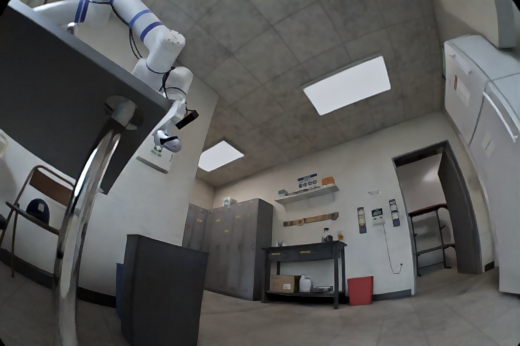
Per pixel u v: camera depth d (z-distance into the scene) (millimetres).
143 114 276
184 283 796
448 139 1937
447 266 2849
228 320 1351
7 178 379
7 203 224
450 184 2098
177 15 1445
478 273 1007
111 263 993
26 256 415
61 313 89
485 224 1151
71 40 123
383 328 841
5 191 351
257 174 4452
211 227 3955
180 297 750
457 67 607
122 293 661
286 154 3782
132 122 286
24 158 536
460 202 1739
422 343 419
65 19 255
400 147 2520
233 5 1409
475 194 1404
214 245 3651
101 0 325
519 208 248
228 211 3814
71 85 188
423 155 5085
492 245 945
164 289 703
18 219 431
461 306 555
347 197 2845
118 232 1121
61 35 103
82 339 298
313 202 3217
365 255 2274
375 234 2310
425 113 2318
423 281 2311
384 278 1945
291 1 1345
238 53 1962
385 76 1898
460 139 1735
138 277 627
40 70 127
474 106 594
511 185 334
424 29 1161
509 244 305
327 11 1387
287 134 3253
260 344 850
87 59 158
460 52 502
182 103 556
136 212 1294
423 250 3437
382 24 1345
